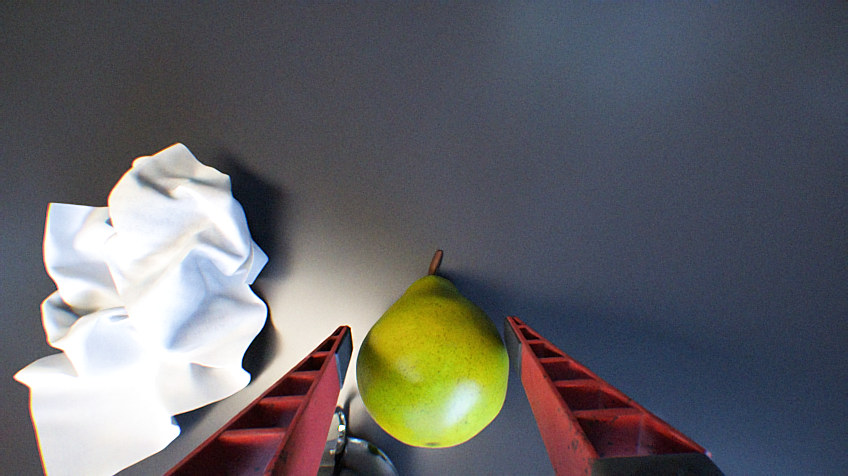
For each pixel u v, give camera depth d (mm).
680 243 190
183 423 199
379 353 134
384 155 211
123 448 183
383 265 202
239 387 192
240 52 229
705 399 178
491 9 219
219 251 173
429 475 184
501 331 191
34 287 218
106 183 224
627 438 88
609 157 200
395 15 224
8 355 213
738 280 185
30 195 227
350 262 204
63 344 167
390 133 213
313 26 228
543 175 201
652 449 85
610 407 97
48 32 244
